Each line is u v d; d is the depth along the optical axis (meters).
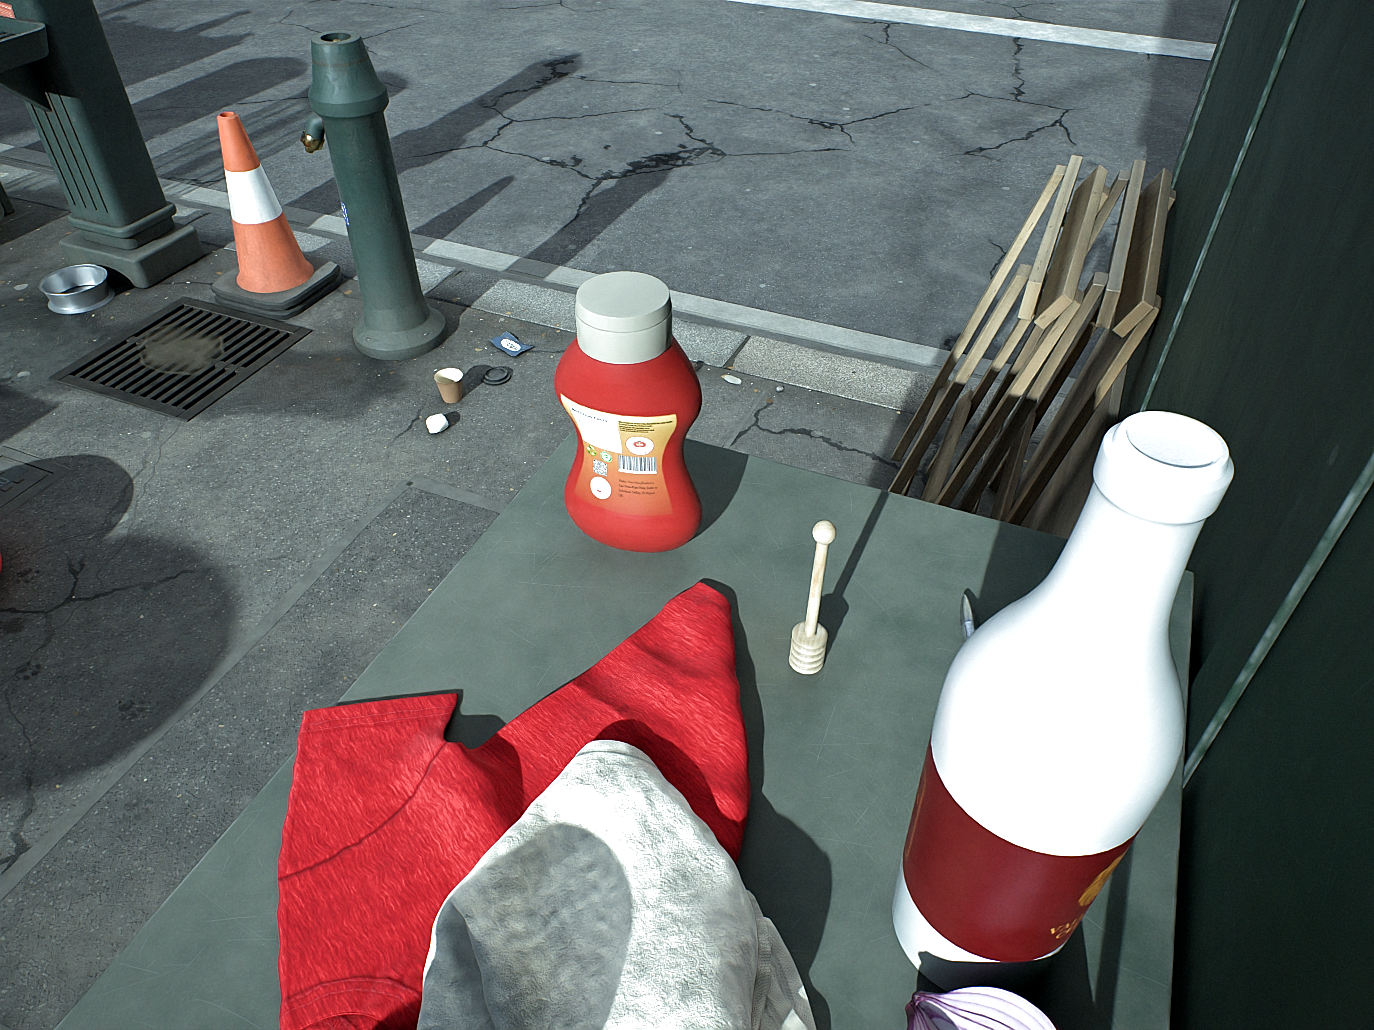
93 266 2.744
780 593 0.614
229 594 1.888
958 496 2.132
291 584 1.910
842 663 0.573
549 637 0.585
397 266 2.401
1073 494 1.510
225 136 2.446
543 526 0.658
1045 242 1.452
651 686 0.541
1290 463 0.518
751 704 0.550
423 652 0.575
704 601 0.597
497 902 0.423
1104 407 1.565
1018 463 1.853
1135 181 1.611
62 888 1.442
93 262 2.774
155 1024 0.419
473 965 0.413
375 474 2.165
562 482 0.693
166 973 0.436
